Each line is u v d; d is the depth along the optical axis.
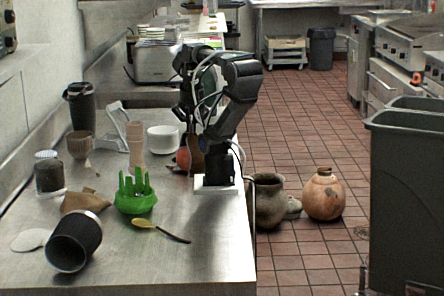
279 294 2.857
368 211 3.716
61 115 2.371
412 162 2.369
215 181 1.763
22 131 1.989
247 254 1.399
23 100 2.009
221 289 1.293
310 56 7.964
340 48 8.433
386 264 2.569
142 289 1.290
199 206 1.666
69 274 1.331
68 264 1.364
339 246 3.293
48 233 1.515
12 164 1.788
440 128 2.521
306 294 2.847
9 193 1.755
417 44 4.178
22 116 1.994
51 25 2.382
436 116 2.516
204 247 1.437
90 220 1.374
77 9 2.848
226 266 1.348
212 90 2.513
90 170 1.961
